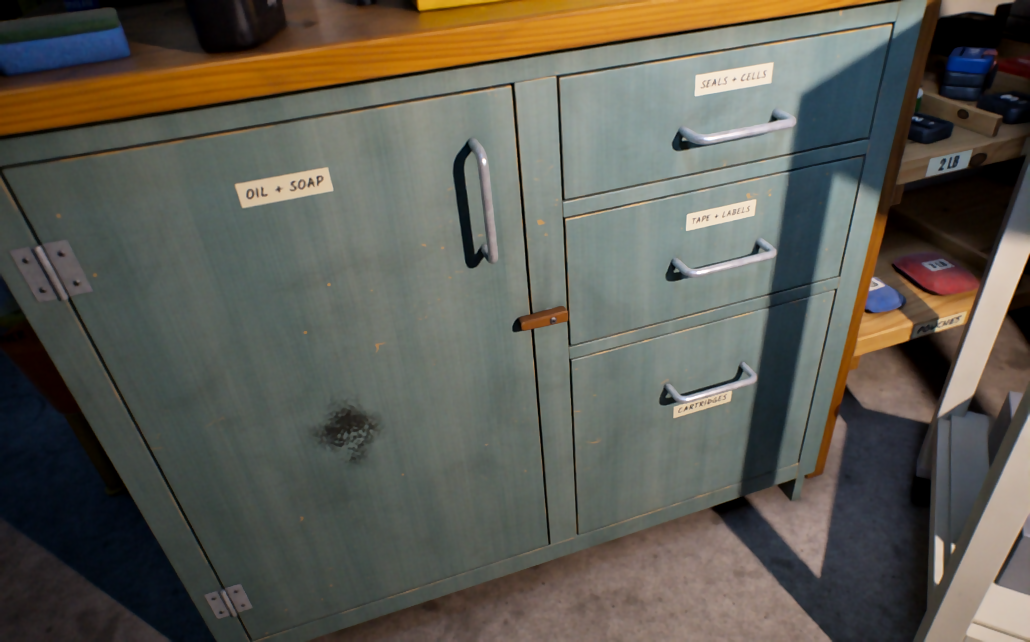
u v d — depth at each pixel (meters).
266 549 0.888
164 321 0.684
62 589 1.216
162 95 0.555
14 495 1.411
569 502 1.031
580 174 0.747
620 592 1.138
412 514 0.939
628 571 1.169
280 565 0.910
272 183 0.647
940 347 1.599
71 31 0.564
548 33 0.628
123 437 0.737
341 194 0.674
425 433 0.870
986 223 1.420
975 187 1.558
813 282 0.956
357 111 0.639
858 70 0.791
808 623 1.071
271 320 0.721
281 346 0.741
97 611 1.175
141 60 0.579
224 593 0.896
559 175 0.739
